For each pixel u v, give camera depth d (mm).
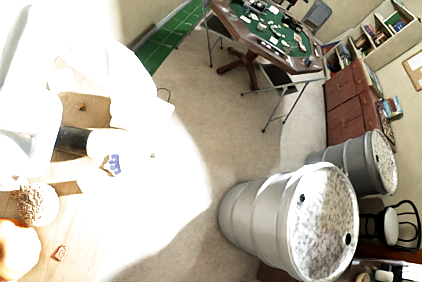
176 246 1159
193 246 1196
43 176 465
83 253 429
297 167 1784
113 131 616
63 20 161
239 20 1151
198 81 1761
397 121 1432
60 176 490
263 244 736
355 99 1764
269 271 1144
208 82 1797
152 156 1334
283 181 829
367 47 2133
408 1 1380
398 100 1437
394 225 940
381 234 943
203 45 1994
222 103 1754
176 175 1362
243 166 1578
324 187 739
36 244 345
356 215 738
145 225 1149
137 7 1226
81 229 457
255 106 1886
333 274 578
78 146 474
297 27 1428
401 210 1069
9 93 138
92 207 498
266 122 1855
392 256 939
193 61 1843
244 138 1688
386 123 1433
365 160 1087
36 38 137
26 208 330
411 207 985
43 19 133
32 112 173
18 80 142
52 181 473
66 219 449
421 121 1127
